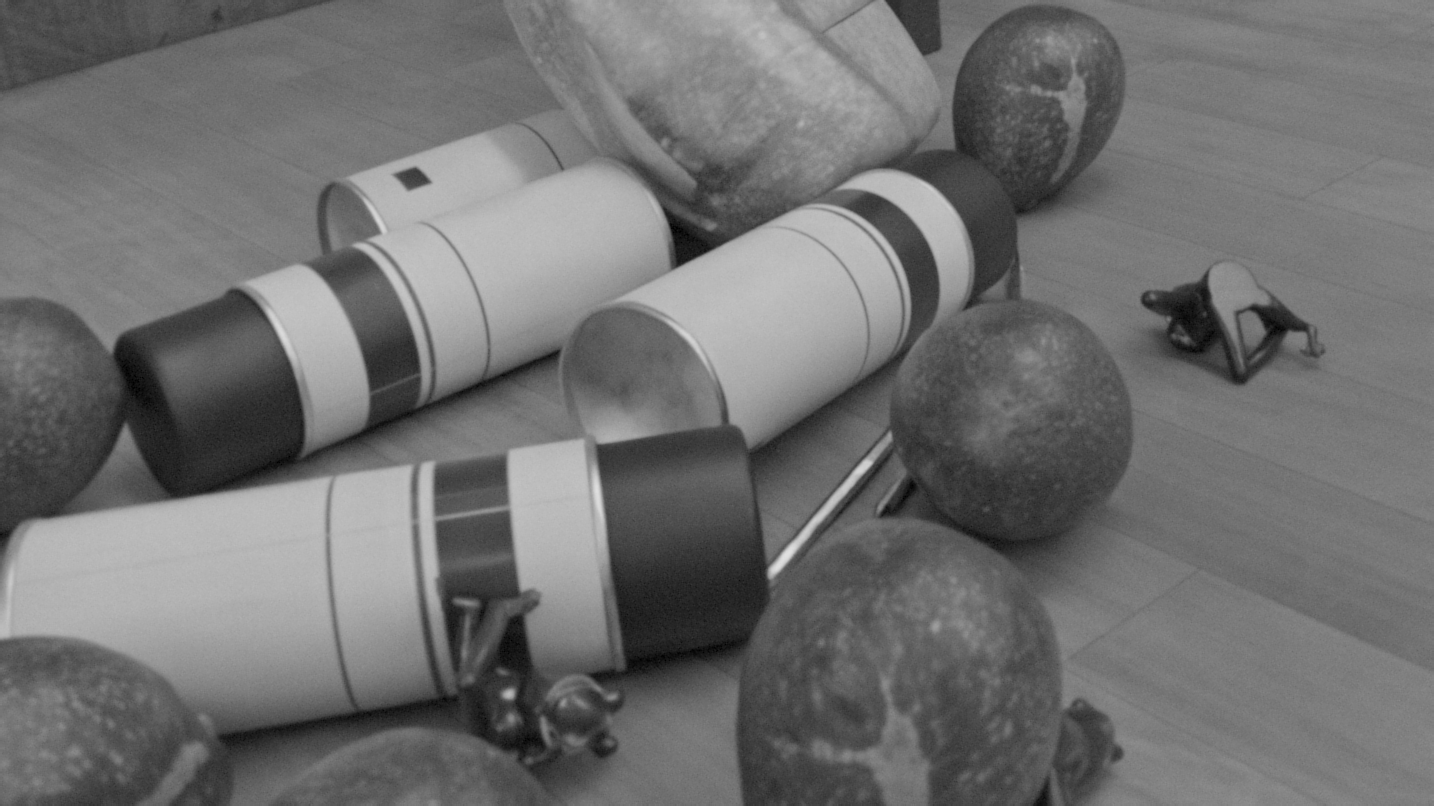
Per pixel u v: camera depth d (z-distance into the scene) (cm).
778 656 42.5
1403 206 81.4
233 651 50.4
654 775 50.4
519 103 105.2
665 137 73.3
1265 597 55.5
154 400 64.3
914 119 77.2
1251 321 72.4
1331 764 48.5
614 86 73.3
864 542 43.8
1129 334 72.2
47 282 86.5
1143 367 69.6
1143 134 92.3
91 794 43.3
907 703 40.9
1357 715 50.2
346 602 50.7
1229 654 53.2
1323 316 72.3
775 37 73.4
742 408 59.6
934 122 79.2
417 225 71.4
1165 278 76.7
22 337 62.3
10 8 115.6
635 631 52.4
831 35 75.7
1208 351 70.4
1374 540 57.8
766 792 42.2
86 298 84.3
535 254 71.3
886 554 43.2
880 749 41.0
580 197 73.5
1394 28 104.3
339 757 39.8
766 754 42.2
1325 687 51.4
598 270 72.7
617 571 51.7
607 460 53.5
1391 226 79.5
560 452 53.8
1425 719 49.8
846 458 65.3
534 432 69.0
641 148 74.7
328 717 54.0
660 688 53.9
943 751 40.9
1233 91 97.0
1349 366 68.4
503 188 78.0
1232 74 99.4
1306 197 83.2
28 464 61.8
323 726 53.6
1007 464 55.1
